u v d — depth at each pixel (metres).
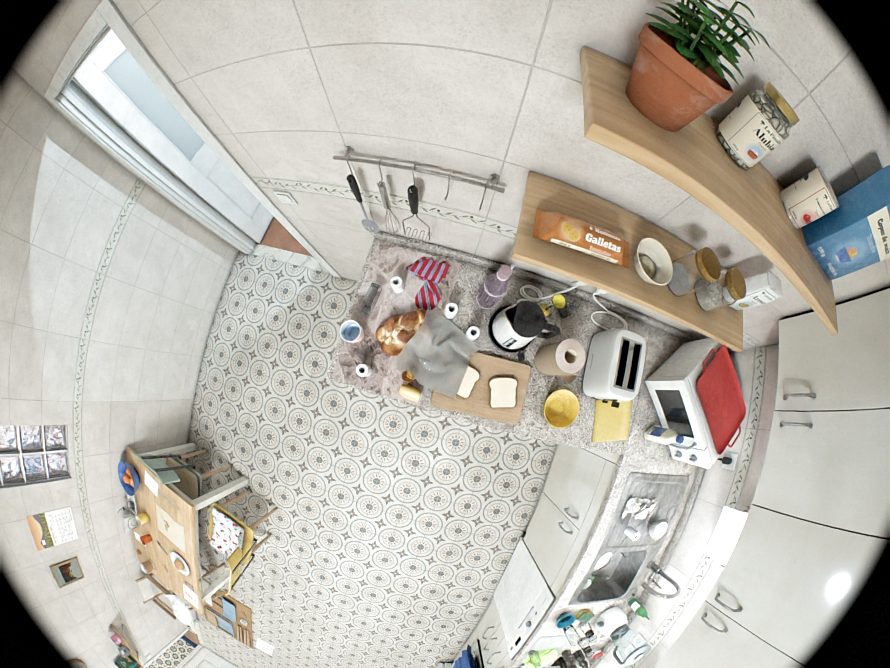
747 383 0.813
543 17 0.210
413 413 1.887
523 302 0.866
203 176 1.244
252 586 1.563
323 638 1.474
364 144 0.598
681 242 0.524
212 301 1.928
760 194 0.196
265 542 1.673
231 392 1.890
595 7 0.163
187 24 0.180
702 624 0.282
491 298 0.939
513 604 1.214
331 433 1.857
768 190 0.200
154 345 1.371
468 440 1.857
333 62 0.356
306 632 1.480
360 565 1.671
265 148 0.654
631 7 0.137
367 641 1.493
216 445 1.810
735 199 0.189
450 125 0.485
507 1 0.201
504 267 0.783
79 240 0.611
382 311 1.082
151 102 0.622
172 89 0.346
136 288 1.128
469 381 1.012
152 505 1.012
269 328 1.978
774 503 0.323
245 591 1.541
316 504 1.759
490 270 1.112
